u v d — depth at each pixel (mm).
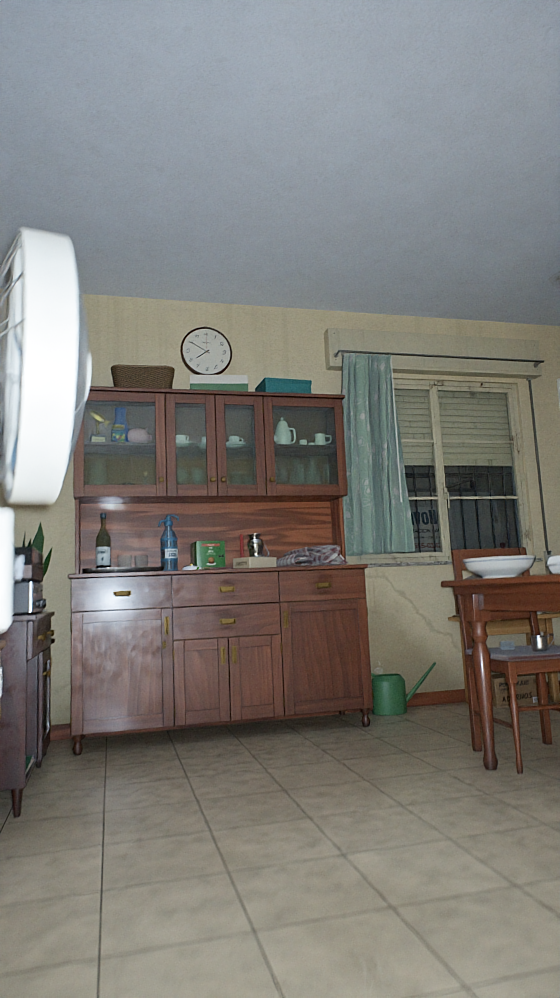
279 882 1682
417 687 3989
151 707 3271
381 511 4009
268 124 2621
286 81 2405
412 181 3029
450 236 3519
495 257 3767
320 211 3235
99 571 3343
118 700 3238
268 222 3311
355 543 3946
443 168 2945
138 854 1909
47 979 1293
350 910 1518
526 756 2799
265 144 2736
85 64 2289
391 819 2106
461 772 2602
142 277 3817
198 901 1596
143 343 4034
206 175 2920
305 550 3599
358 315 4427
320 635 3538
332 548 3659
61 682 3626
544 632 4100
